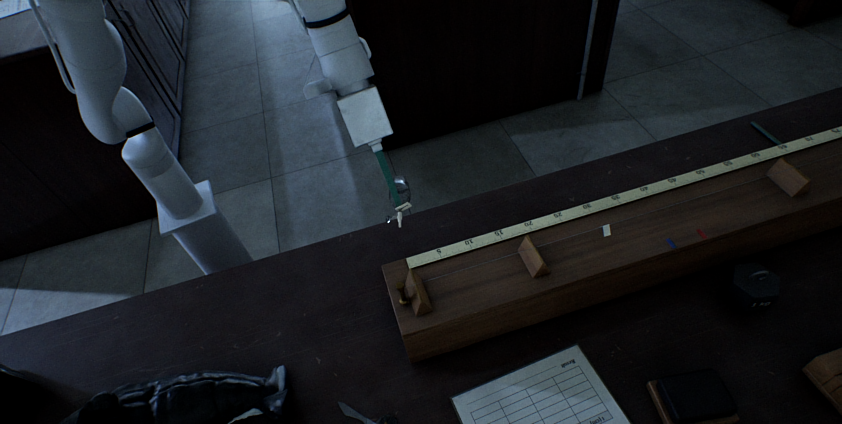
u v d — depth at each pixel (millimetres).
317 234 2132
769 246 773
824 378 630
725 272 777
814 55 2472
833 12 2647
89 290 2098
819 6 2588
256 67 3148
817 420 623
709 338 711
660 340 719
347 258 898
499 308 683
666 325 732
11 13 1900
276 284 881
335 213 2200
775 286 703
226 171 2499
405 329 669
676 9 2926
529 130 2391
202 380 700
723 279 769
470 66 2200
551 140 2323
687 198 751
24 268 2238
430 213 943
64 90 1801
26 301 2106
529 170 2212
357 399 722
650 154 967
